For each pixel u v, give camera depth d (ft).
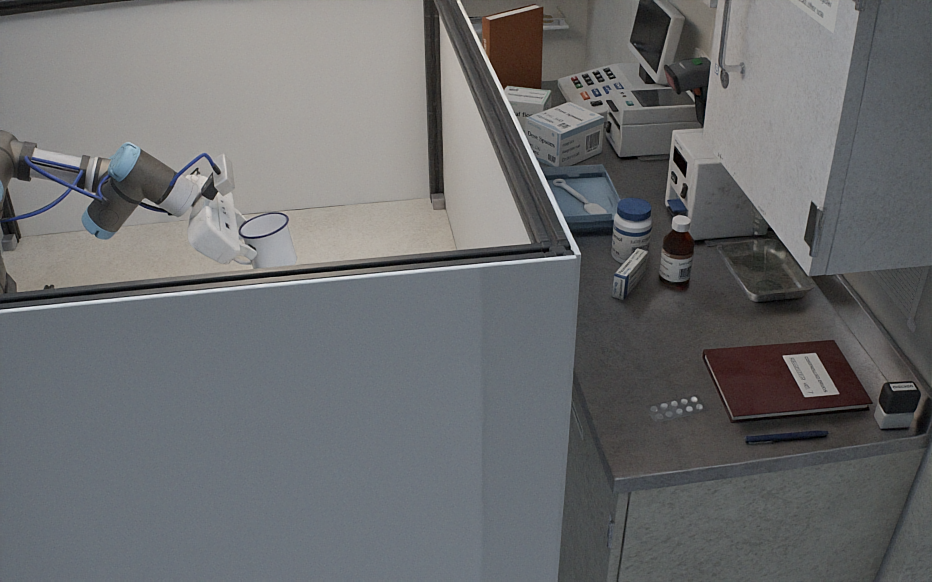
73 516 3.506
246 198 7.058
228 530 3.661
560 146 6.865
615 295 5.642
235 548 3.723
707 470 4.501
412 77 6.732
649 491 4.541
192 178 5.374
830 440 4.621
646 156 7.137
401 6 6.429
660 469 4.491
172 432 3.348
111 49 6.263
